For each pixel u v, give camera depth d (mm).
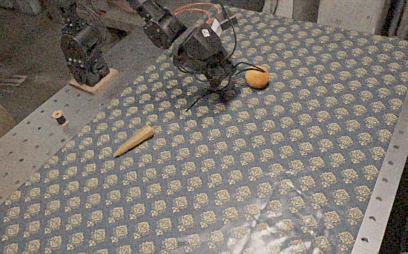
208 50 763
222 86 1012
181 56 815
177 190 785
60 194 819
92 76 1050
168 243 701
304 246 662
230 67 904
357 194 722
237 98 969
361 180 743
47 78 2465
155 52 1178
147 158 861
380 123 844
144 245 705
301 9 1796
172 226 726
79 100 1052
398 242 1381
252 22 1229
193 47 774
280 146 834
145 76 1091
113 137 926
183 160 842
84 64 1006
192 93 1007
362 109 882
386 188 724
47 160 900
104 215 765
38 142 950
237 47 1136
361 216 688
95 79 1065
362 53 1034
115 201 786
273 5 1663
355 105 894
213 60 847
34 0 3110
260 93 971
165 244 701
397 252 1355
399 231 1410
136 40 1245
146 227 732
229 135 879
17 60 2681
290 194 742
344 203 712
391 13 2050
